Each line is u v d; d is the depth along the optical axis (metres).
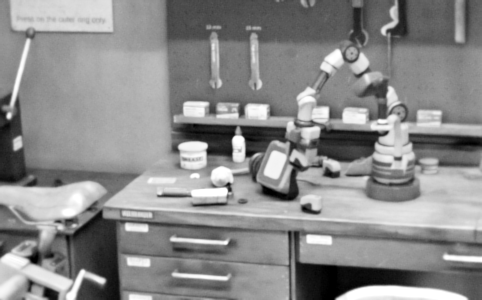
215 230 3.990
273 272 3.972
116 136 4.777
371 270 4.632
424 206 3.954
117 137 4.777
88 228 4.291
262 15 4.470
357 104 4.458
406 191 4.003
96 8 4.660
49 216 2.623
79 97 4.778
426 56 4.345
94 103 4.767
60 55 4.755
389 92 3.973
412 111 4.409
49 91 4.807
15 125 4.559
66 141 4.842
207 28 4.540
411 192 4.013
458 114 4.366
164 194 4.115
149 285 4.106
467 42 4.292
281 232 3.929
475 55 4.296
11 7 4.755
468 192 4.085
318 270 4.316
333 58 3.893
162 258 4.068
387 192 4.002
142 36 4.643
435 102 4.378
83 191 2.668
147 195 4.149
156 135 4.730
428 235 3.778
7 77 4.842
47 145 4.869
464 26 4.281
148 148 4.753
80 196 2.648
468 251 3.776
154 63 4.658
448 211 3.897
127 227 4.073
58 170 4.841
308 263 4.156
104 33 4.682
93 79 4.743
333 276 4.578
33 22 4.745
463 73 4.324
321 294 4.386
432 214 3.873
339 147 4.512
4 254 4.231
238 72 4.550
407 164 4.003
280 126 4.454
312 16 4.421
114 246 4.535
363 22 4.376
